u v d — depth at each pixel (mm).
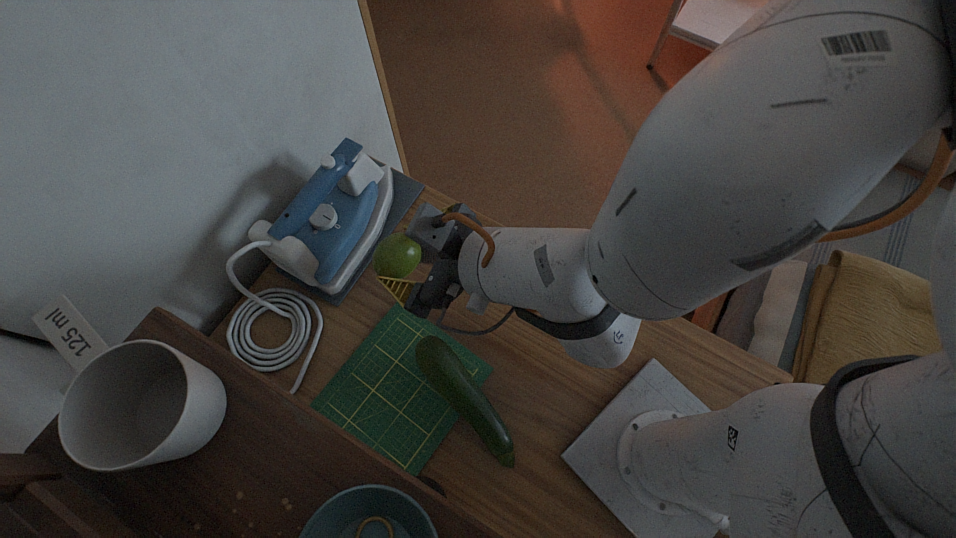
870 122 147
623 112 1877
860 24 151
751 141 146
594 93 1916
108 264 486
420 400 615
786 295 976
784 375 628
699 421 423
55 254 433
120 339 547
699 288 208
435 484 488
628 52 2004
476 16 2095
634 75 1953
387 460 281
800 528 230
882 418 190
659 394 605
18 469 228
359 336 653
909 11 152
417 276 687
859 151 147
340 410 610
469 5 2123
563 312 362
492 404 616
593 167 1775
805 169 144
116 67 401
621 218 208
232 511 265
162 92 447
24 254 409
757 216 151
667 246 185
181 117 478
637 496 550
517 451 593
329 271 624
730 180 149
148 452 273
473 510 567
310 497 267
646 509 553
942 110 166
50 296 448
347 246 639
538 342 648
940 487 162
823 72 147
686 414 595
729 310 1193
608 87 1928
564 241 350
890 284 905
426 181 1755
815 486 223
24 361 413
